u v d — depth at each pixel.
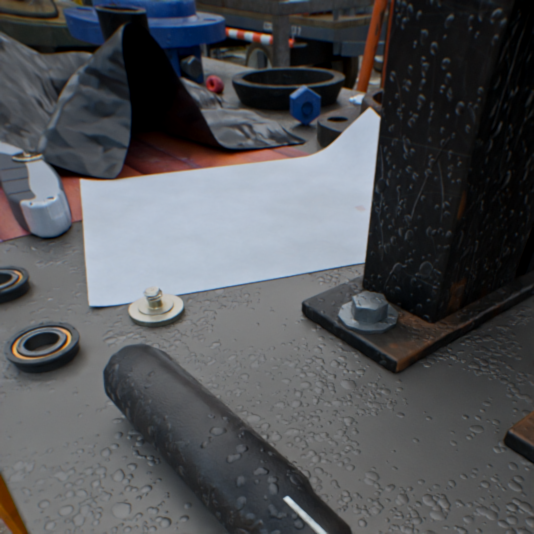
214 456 0.147
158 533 0.160
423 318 0.237
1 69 0.495
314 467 0.180
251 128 0.498
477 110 0.172
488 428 0.194
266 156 0.456
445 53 0.173
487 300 0.250
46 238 0.329
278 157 0.453
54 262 0.303
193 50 0.697
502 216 0.220
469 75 0.169
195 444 0.151
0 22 0.956
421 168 0.200
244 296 0.271
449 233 0.204
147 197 0.379
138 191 0.389
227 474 0.142
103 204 0.369
